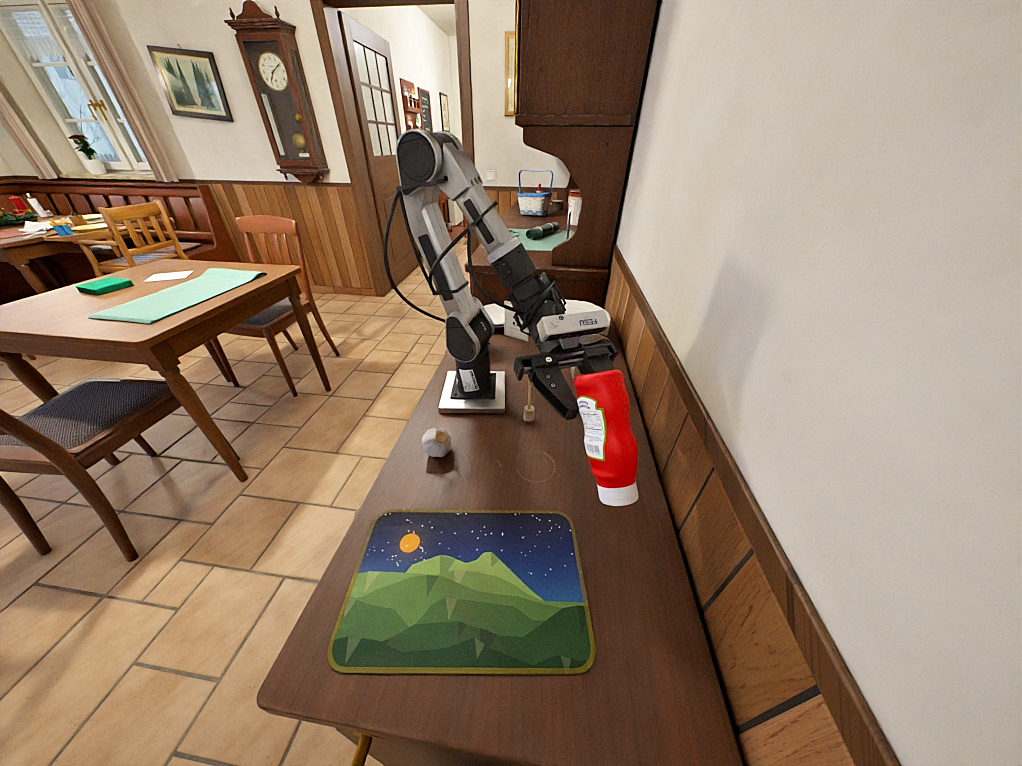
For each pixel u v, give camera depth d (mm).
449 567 417
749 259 363
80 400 1221
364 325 2794
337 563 422
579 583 403
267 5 2219
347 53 2450
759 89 371
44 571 1184
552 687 327
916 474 187
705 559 390
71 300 1293
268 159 2755
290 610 1091
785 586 265
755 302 346
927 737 173
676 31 680
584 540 448
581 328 423
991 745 149
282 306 1940
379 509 484
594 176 1027
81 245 2115
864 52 243
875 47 235
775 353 310
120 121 2910
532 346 876
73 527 1320
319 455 1632
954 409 173
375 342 2558
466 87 2308
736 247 391
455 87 5239
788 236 306
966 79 180
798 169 300
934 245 188
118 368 2242
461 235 484
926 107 198
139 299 1287
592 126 959
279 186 2858
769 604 283
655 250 697
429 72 4357
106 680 947
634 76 887
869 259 226
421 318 2914
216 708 902
